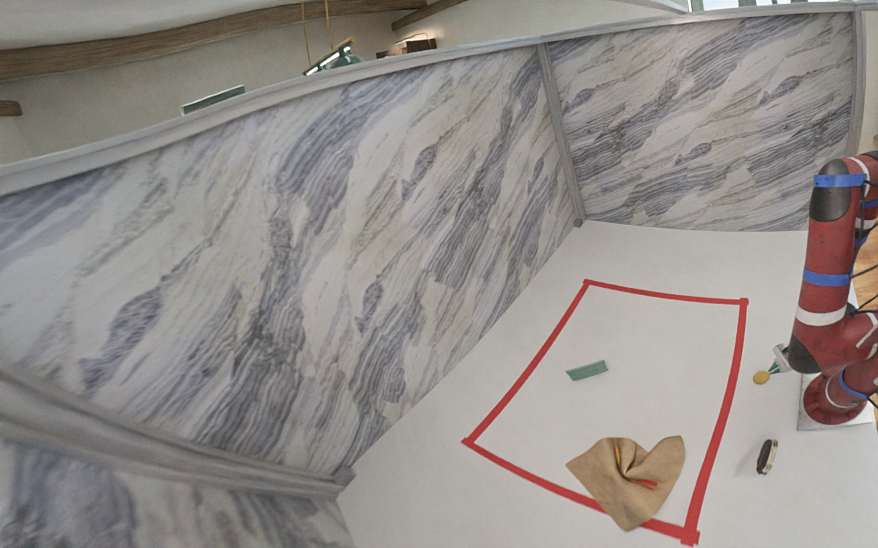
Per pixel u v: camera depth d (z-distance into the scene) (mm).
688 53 1041
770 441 193
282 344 166
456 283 719
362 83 555
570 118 1322
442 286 670
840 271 323
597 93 1233
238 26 1151
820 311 313
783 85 936
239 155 253
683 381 514
